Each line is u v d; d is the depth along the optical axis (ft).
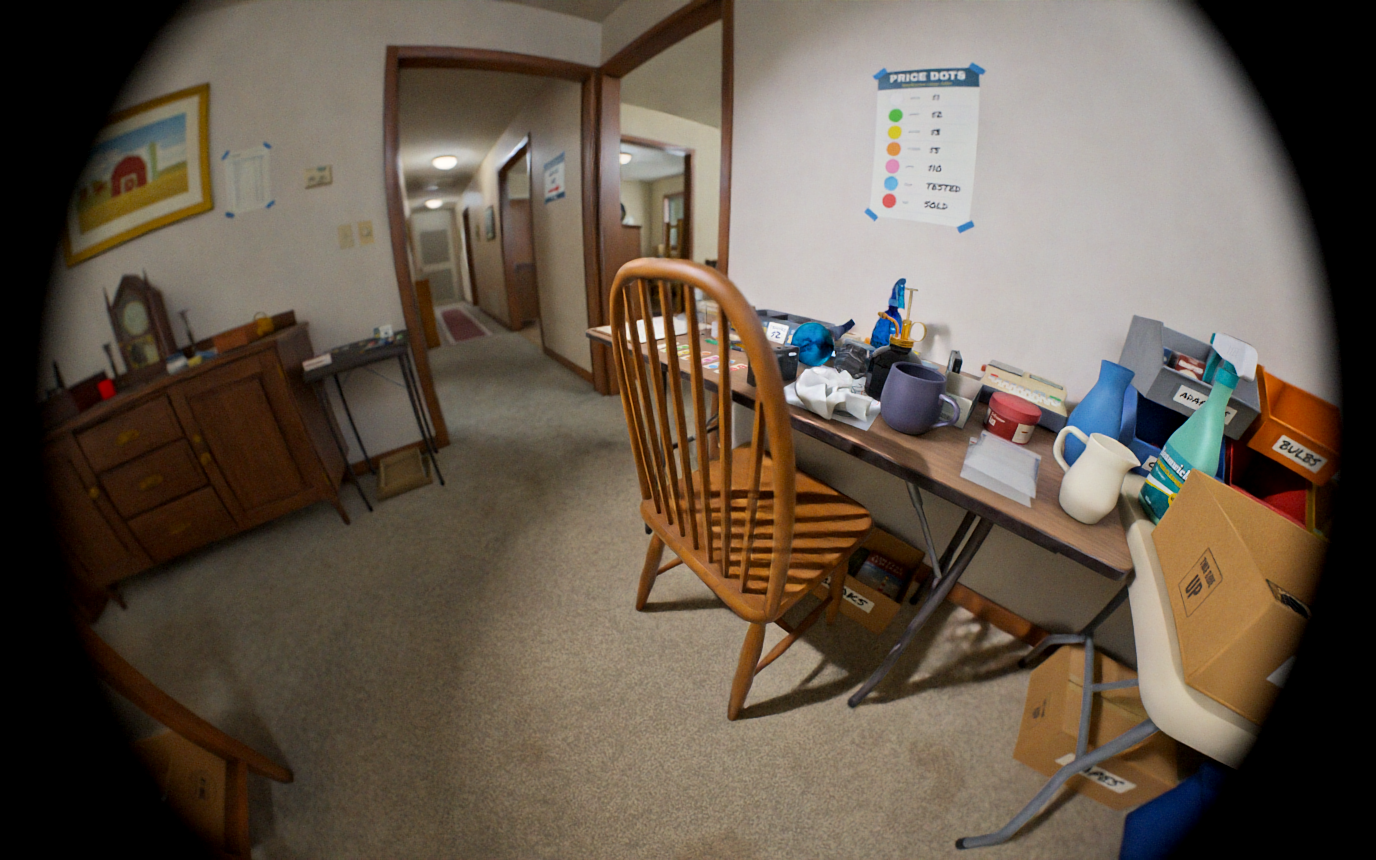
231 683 1.225
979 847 0.887
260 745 0.960
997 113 1.532
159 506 1.421
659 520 2.287
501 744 1.820
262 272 2.678
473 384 8.421
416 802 1.221
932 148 2.040
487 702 2.110
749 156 3.396
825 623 2.954
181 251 1.616
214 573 2.109
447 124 7.521
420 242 21.766
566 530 4.075
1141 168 0.894
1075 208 1.397
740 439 4.979
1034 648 1.984
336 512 3.778
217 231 1.960
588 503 4.554
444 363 10.146
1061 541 0.799
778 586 1.473
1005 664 2.154
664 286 1.245
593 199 5.867
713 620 3.052
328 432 3.617
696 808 1.554
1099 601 1.686
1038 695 1.639
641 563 3.679
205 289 2.074
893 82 1.994
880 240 2.713
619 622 3.001
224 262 2.189
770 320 3.339
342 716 1.568
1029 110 1.341
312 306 3.401
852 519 2.265
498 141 10.056
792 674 2.507
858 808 1.422
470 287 21.401
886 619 2.636
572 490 4.791
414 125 6.868
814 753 1.866
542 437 6.088
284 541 3.031
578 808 1.492
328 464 3.335
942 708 1.975
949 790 1.354
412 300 4.495
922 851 1.018
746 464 2.892
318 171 2.703
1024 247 1.806
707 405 7.390
